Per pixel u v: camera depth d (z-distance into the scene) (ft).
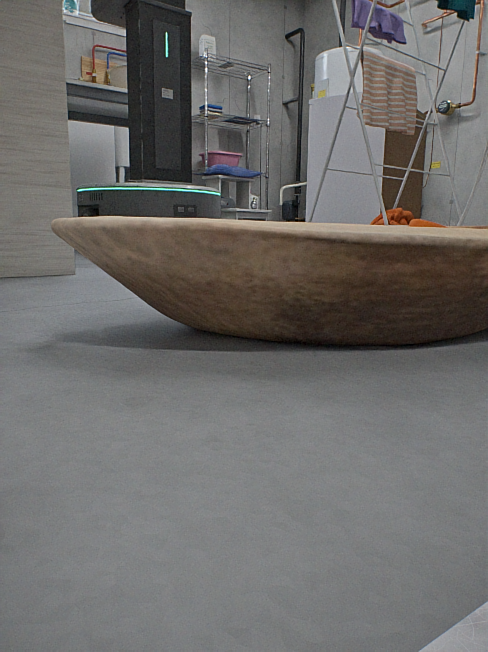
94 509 0.592
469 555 0.517
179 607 0.440
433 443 0.789
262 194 15.922
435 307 1.364
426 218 12.749
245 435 0.810
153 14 6.011
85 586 0.465
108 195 6.028
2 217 3.158
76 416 0.881
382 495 0.632
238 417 0.887
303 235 1.211
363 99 6.665
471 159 11.607
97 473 0.678
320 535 0.547
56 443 0.770
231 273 1.276
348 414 0.908
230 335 1.568
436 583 0.475
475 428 0.851
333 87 12.277
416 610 0.441
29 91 3.129
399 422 0.874
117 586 0.465
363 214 9.207
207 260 1.261
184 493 0.630
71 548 0.519
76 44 12.152
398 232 1.269
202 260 1.263
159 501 0.611
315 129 9.494
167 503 0.607
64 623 0.421
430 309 1.362
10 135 3.109
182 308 1.428
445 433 0.829
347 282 1.280
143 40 5.989
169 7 6.109
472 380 1.127
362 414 0.909
